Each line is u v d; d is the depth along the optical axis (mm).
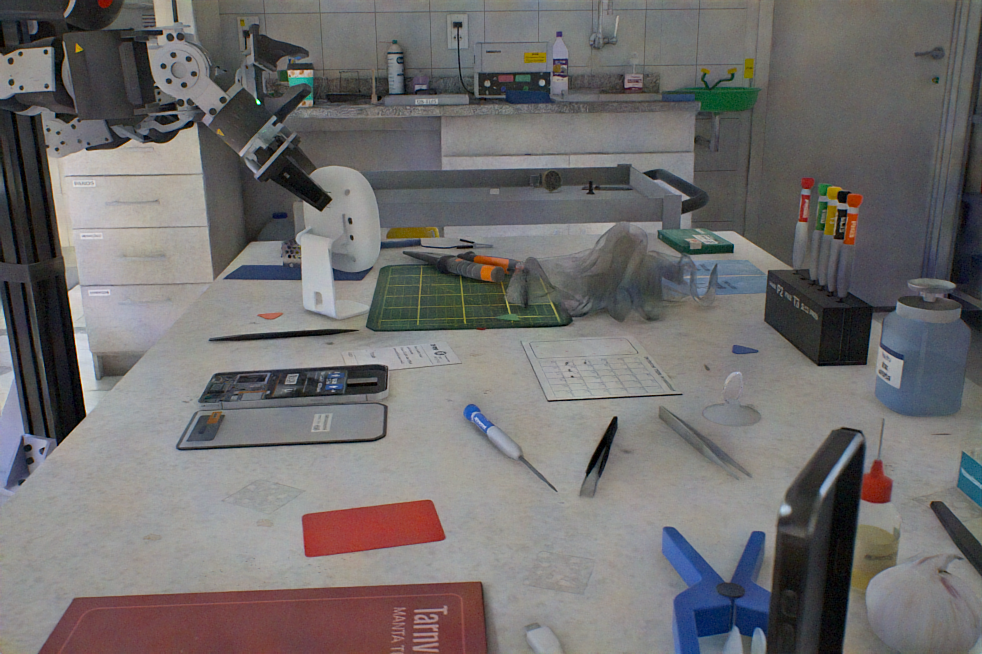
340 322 1002
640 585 510
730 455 669
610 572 523
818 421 727
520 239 1415
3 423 1360
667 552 531
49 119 1378
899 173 3758
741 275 1182
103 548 555
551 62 3123
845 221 852
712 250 1302
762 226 3792
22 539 566
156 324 3115
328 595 498
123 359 3204
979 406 753
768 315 974
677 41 3488
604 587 509
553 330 965
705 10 3461
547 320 991
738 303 1056
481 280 1162
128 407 772
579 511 592
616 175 1881
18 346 1313
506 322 986
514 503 603
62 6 1254
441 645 456
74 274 4647
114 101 964
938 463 653
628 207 1500
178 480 641
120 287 3072
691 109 2981
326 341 938
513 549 548
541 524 576
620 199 1495
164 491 625
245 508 601
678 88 3378
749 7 3476
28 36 1219
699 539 557
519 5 3420
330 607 488
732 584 468
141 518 590
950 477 632
